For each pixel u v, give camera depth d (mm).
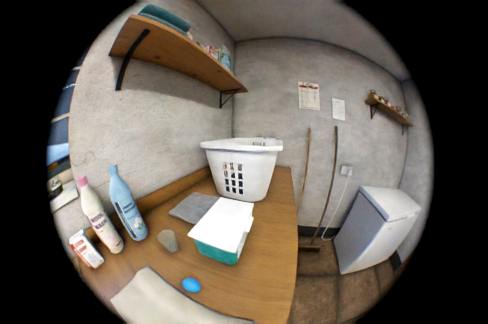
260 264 225
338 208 951
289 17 300
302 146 970
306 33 452
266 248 277
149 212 377
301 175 1046
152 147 411
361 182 772
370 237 348
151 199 405
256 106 1023
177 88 458
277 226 366
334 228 1009
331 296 281
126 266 113
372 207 454
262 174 455
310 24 296
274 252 260
